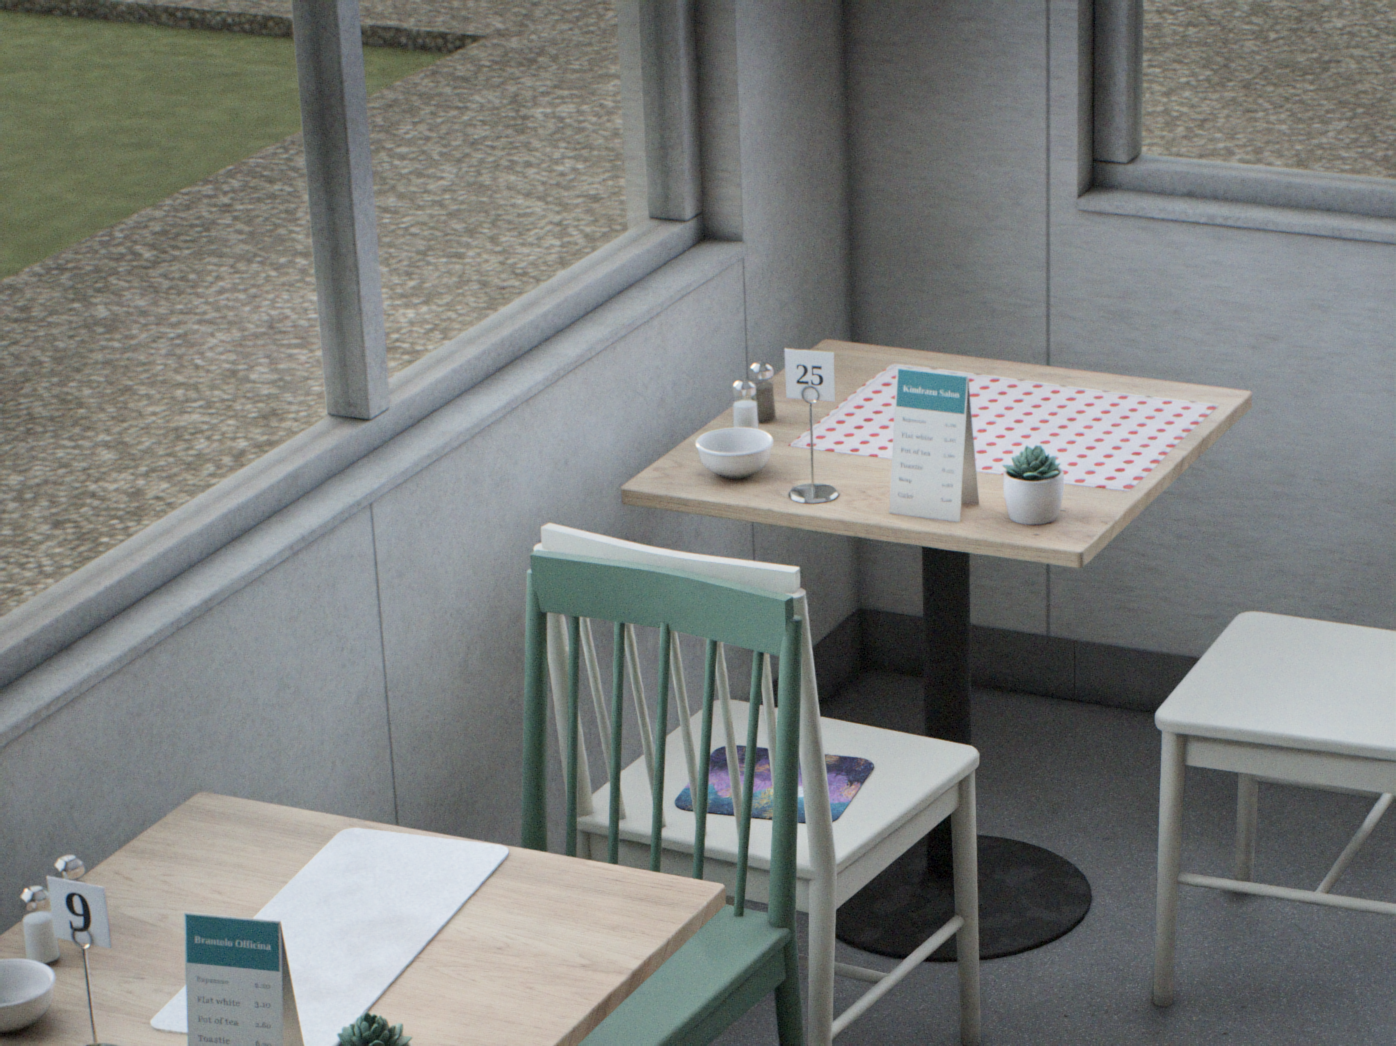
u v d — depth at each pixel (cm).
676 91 624.2
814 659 690.8
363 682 553.5
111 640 499.7
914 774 560.3
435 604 568.0
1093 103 654.3
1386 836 645.7
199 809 486.9
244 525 531.1
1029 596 690.8
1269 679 586.5
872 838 543.8
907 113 660.8
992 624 696.1
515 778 599.3
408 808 571.2
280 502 538.3
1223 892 629.4
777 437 596.7
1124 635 686.6
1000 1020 593.9
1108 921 621.5
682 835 544.6
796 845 517.0
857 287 678.4
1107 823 652.2
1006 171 658.2
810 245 661.3
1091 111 654.2
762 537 664.0
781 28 637.2
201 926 417.2
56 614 496.9
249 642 524.9
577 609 520.8
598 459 605.7
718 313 634.4
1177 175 653.4
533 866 471.0
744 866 520.4
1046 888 628.8
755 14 627.9
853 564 700.3
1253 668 590.1
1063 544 556.6
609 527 613.0
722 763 564.3
